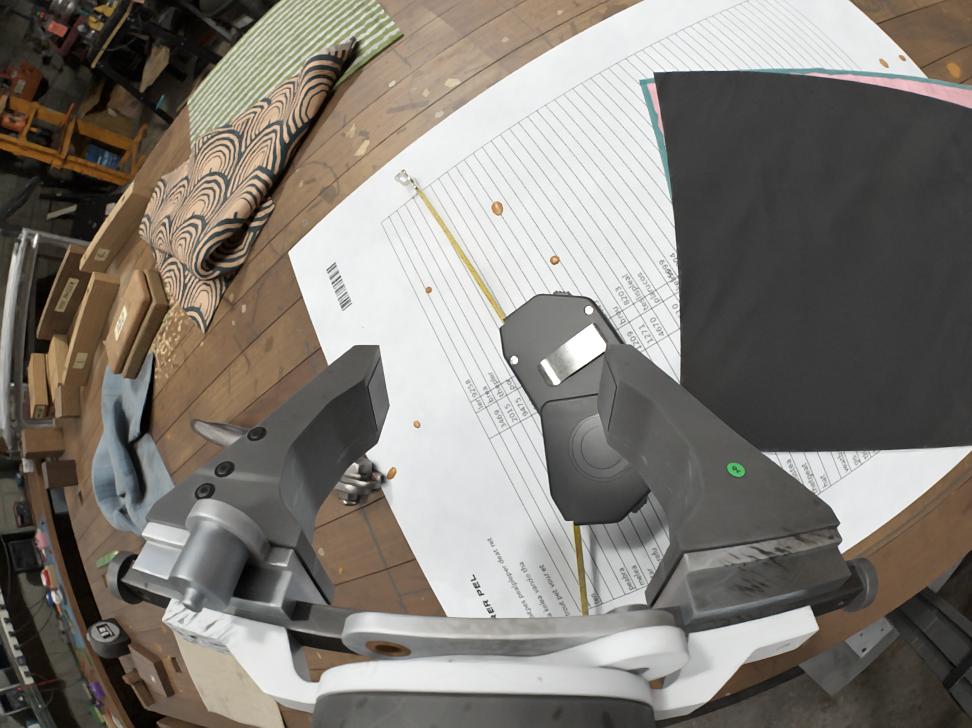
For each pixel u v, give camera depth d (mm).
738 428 180
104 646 392
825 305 164
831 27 152
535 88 226
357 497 260
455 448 236
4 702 573
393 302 255
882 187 148
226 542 63
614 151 208
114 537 432
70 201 2169
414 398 246
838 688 411
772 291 175
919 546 135
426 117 254
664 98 195
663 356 197
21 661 749
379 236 261
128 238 428
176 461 349
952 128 122
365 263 264
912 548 137
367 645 53
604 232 210
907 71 133
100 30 1140
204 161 334
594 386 186
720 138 184
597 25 212
